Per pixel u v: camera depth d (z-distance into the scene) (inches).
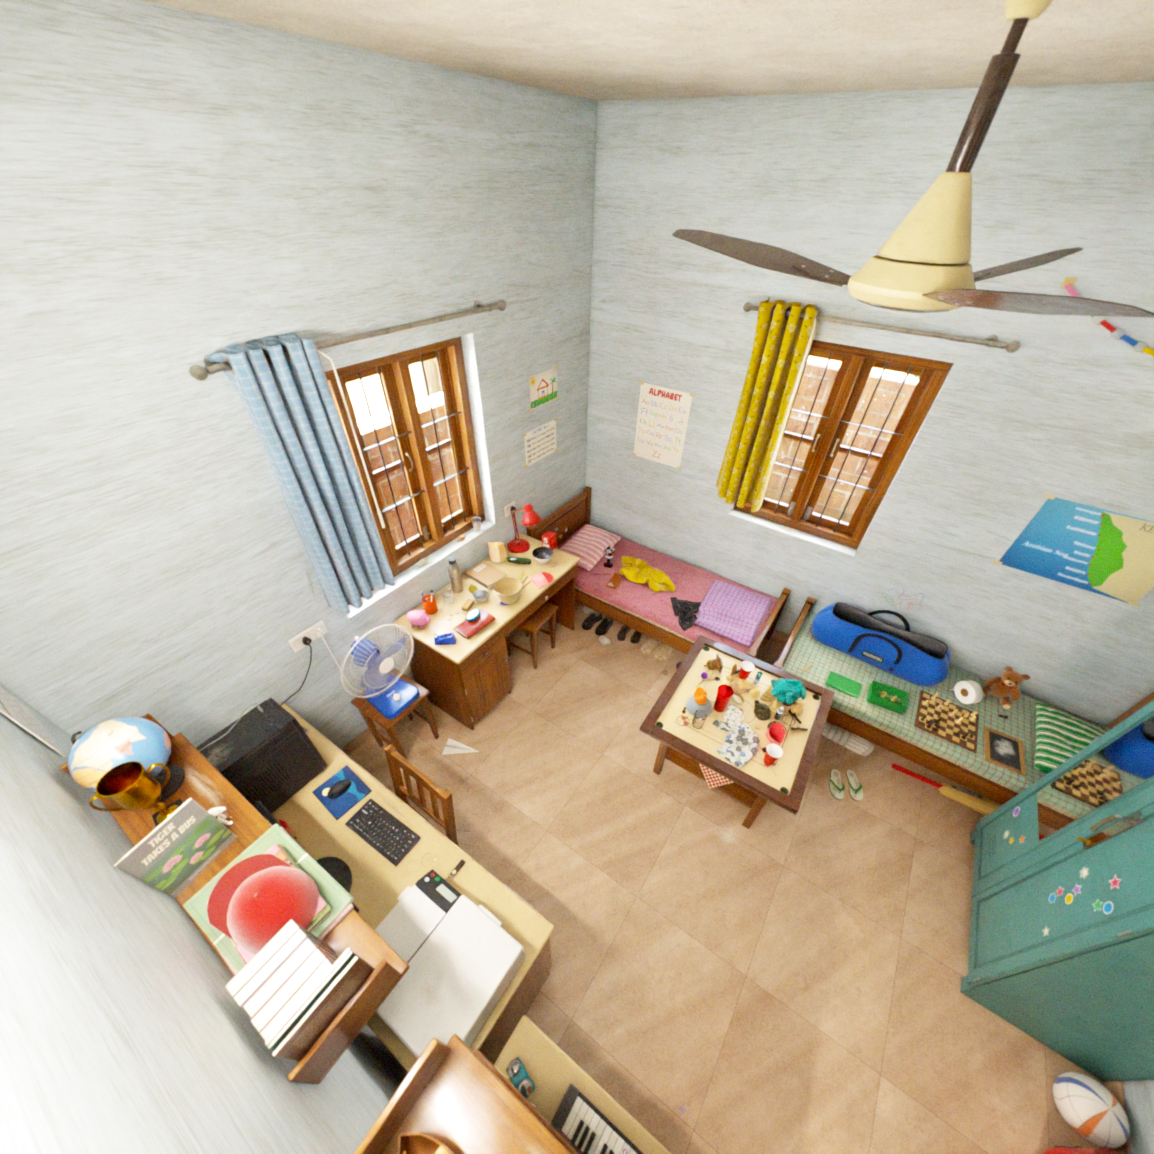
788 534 132.12
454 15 49.18
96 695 69.49
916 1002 86.31
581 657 145.58
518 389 117.27
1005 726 110.83
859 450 116.51
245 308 65.63
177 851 45.22
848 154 85.25
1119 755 75.71
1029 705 115.60
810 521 132.85
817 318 97.83
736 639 127.76
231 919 40.54
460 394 107.55
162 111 52.42
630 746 123.34
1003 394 91.45
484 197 88.77
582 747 122.71
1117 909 63.82
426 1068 31.98
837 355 108.00
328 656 101.84
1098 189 72.58
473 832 106.14
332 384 82.96
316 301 72.54
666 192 103.74
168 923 40.01
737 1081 78.04
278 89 59.44
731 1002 85.52
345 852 74.76
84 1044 20.33
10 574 57.14
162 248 56.67
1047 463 93.44
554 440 138.35
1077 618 105.02
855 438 113.65
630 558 150.91
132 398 59.80
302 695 100.33
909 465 106.72
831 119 84.04
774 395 109.04
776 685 108.61
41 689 63.96
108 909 32.83
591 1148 52.37
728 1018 83.88
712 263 106.33
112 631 67.95
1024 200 77.10
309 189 66.18
